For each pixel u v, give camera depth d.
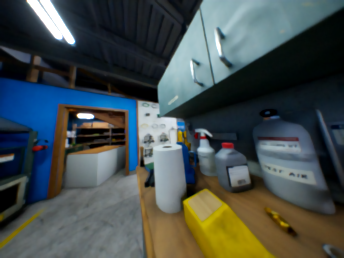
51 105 1.187
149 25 0.975
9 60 1.083
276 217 0.164
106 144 2.931
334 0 0.088
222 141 0.457
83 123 2.527
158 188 0.216
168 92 0.482
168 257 0.127
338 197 0.202
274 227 0.158
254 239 0.125
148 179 0.318
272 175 0.234
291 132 0.207
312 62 0.161
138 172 0.413
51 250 0.559
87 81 2.860
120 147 1.863
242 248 0.115
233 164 0.261
